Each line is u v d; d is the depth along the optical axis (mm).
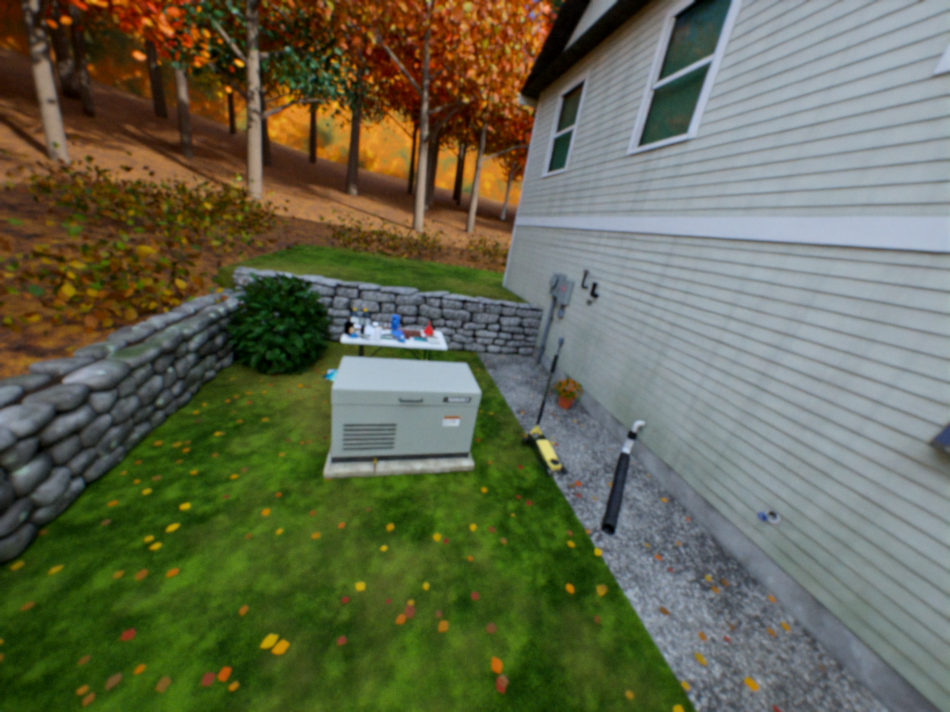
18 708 1287
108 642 1511
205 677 1457
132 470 2388
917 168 1859
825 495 2140
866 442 1977
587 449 3734
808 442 2240
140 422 2648
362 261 7963
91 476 2202
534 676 1683
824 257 2231
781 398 2412
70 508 2050
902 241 1884
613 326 4232
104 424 2256
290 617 1728
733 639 2040
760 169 2660
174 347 2973
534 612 1976
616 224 4294
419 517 2461
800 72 2439
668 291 3446
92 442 2181
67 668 1411
